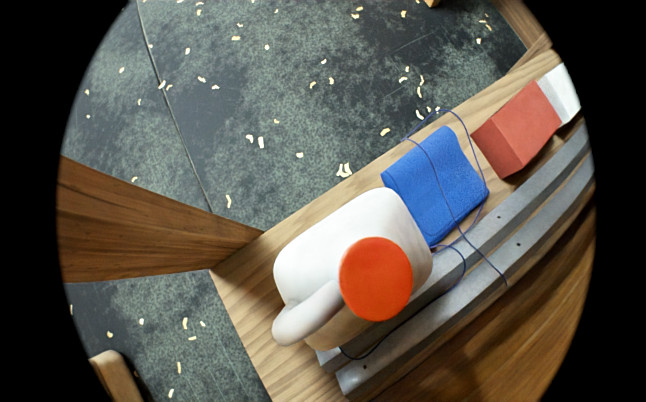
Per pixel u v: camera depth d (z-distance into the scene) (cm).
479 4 72.1
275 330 15.4
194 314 58.6
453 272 39.9
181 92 67.0
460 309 38.3
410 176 40.9
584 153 44.6
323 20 70.3
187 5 71.8
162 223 19.5
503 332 47.9
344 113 65.9
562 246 57.6
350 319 17.5
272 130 65.2
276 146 64.6
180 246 24.8
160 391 55.7
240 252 42.4
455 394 41.9
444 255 41.5
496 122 38.9
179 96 66.9
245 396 55.9
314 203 43.6
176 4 72.0
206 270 60.1
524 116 39.4
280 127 65.3
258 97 66.6
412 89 67.0
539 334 39.8
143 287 59.4
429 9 71.2
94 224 12.8
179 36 69.9
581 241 51.7
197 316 58.6
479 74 68.0
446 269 39.6
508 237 42.7
